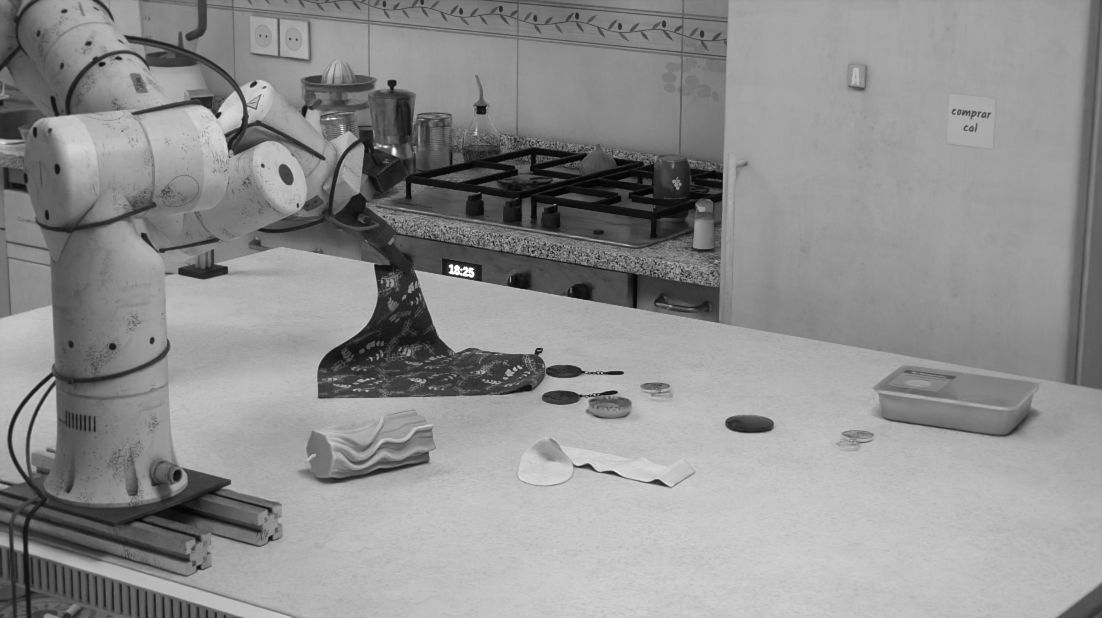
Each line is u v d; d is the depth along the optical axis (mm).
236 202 2883
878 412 3014
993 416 2902
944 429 2941
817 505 2639
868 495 2676
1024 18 3231
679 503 2641
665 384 3119
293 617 2292
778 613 2306
